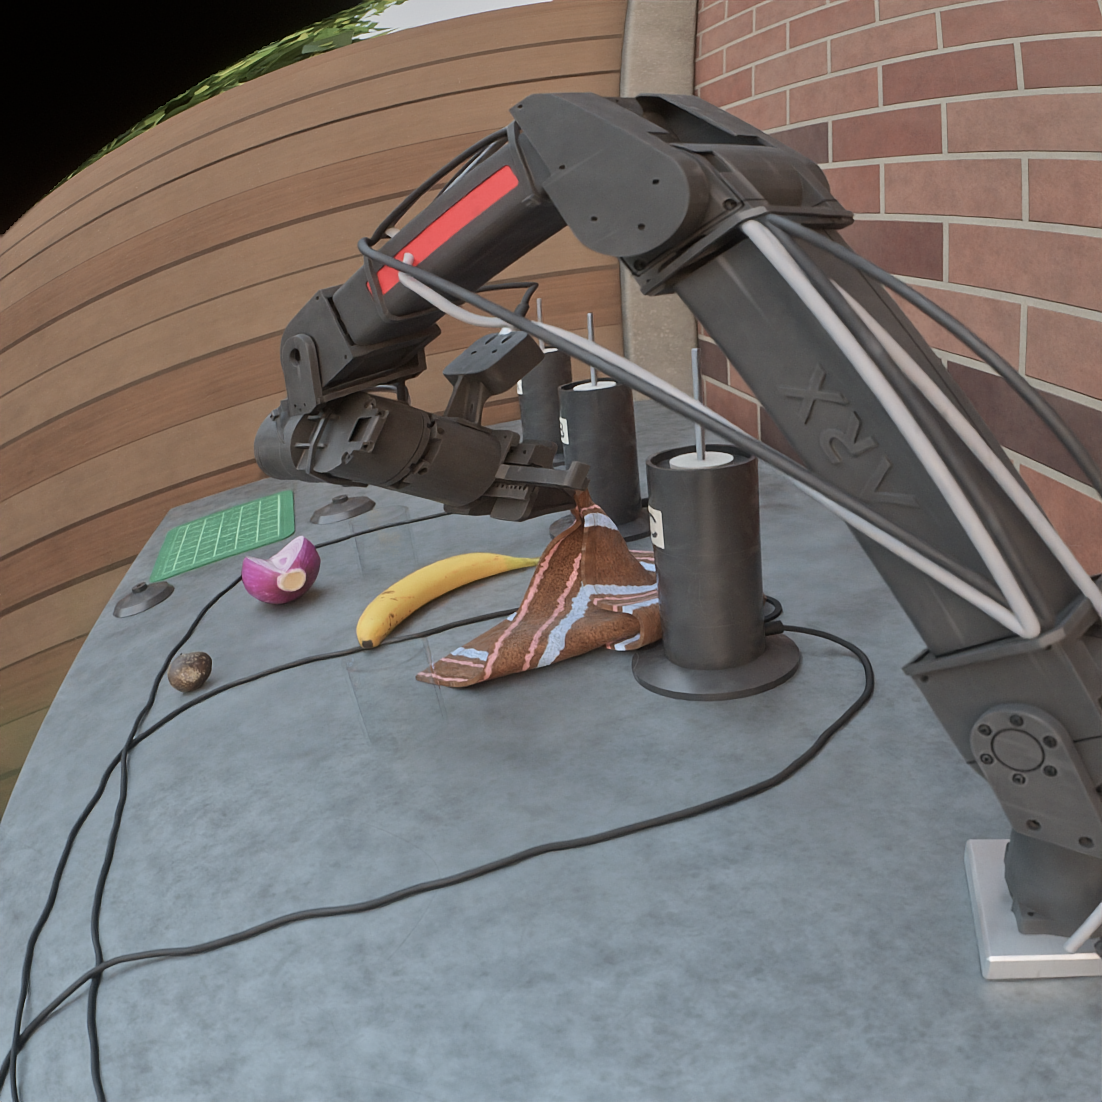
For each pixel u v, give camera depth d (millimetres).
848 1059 378
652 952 425
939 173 608
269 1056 368
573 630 625
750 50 742
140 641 717
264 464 494
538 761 542
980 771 373
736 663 599
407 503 946
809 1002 402
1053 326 593
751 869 469
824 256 290
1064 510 677
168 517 1051
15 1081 327
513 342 506
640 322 1222
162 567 870
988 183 565
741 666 601
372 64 673
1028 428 675
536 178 284
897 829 492
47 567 1082
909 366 285
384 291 363
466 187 299
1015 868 408
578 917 443
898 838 486
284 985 402
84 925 427
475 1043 382
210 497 1098
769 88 762
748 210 254
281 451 472
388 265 325
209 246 850
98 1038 364
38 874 460
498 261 360
